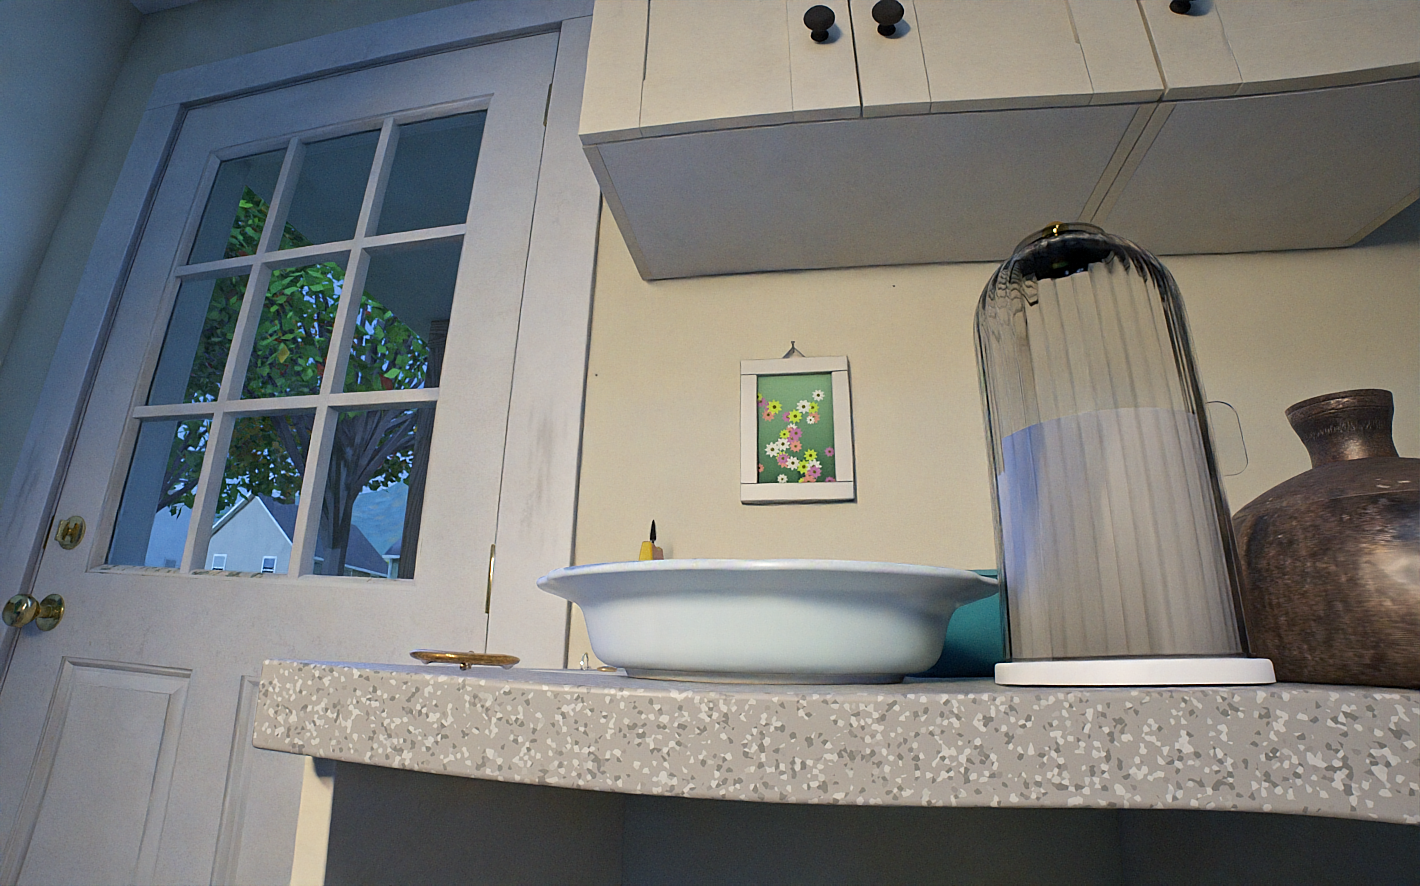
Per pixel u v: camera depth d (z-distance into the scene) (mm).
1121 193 785
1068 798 223
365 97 1317
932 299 950
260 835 897
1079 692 234
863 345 949
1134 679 253
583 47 1211
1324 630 268
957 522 853
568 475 954
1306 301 845
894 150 748
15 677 1057
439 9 1334
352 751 277
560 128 1156
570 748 262
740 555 893
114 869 922
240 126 1377
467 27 1296
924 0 730
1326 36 614
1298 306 845
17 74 1340
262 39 1465
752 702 255
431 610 950
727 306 1007
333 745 280
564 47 1221
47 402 1217
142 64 1542
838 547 872
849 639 348
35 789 994
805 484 887
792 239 926
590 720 264
